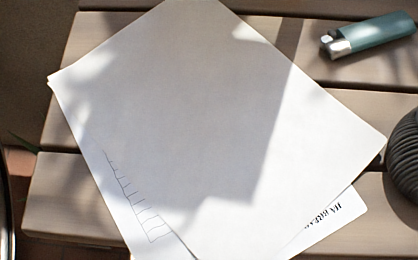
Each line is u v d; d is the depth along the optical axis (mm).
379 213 345
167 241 343
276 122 379
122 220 351
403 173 336
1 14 805
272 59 404
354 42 397
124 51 414
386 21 405
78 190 363
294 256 339
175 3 436
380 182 356
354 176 355
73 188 363
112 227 349
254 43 412
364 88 397
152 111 387
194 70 402
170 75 401
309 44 412
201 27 422
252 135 375
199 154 370
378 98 386
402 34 403
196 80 398
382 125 376
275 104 386
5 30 842
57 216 354
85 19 434
